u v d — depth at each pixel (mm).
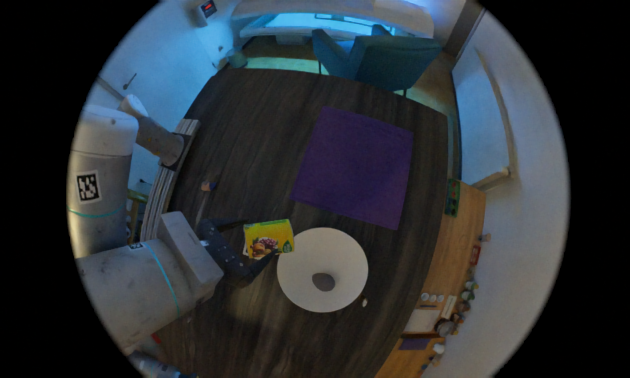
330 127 751
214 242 263
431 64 1802
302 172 717
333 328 597
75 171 53
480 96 970
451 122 1533
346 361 556
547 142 372
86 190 67
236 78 852
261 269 308
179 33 875
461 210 980
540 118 400
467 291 823
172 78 1156
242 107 800
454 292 875
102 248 91
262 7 1149
